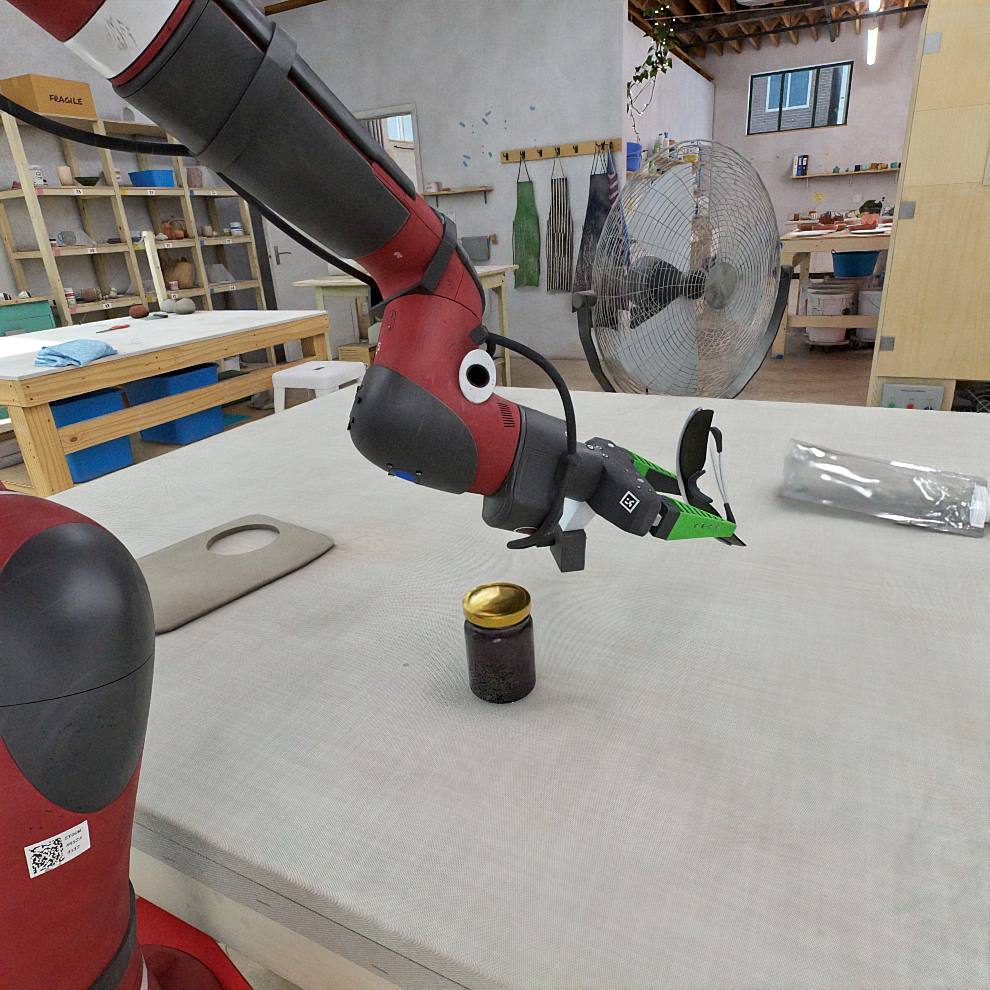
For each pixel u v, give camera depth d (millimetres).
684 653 602
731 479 977
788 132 10746
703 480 980
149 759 518
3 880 308
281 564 793
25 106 4207
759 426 1202
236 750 522
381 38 5660
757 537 802
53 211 4669
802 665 576
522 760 494
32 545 352
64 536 366
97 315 5025
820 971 347
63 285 4784
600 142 5165
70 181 4372
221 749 524
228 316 3419
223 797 479
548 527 544
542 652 616
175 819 463
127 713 347
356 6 5659
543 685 572
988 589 668
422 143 5824
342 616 694
